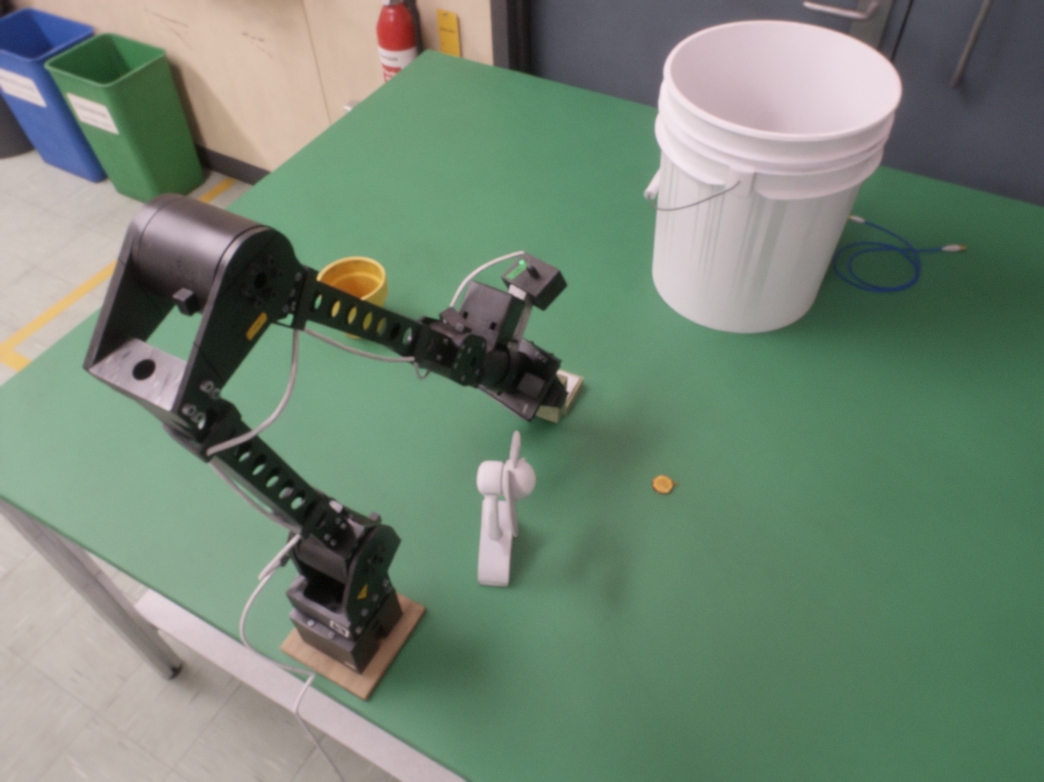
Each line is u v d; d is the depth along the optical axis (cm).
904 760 83.4
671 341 123.4
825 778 82.4
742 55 118.9
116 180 289.8
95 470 109.9
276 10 231.9
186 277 49.3
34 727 171.2
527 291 95.9
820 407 114.3
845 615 93.9
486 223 143.5
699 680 89.3
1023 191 169.4
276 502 66.6
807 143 97.4
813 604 94.8
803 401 115.1
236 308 50.4
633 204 146.1
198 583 98.4
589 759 84.1
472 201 147.8
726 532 101.4
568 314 127.8
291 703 150.0
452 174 153.5
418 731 86.4
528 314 98.6
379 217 145.3
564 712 87.3
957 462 107.6
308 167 156.1
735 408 114.5
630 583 97.1
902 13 158.3
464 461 109.5
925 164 176.0
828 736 85.1
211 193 295.7
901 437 110.5
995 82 158.2
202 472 109.3
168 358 50.8
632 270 134.3
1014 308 126.4
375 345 124.3
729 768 83.2
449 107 169.5
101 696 175.2
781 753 84.1
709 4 176.5
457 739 85.7
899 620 93.3
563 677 89.8
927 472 106.7
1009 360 119.3
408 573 98.7
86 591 143.9
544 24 200.8
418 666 91.0
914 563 98.0
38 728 171.0
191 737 169.1
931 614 93.7
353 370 120.9
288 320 128.3
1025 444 109.3
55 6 286.0
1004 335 122.7
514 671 90.4
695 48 114.6
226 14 243.7
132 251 50.8
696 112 100.7
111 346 51.9
